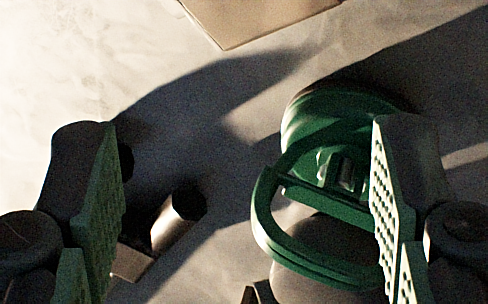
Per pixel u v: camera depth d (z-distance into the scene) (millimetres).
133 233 450
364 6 336
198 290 504
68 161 202
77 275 178
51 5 374
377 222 211
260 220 341
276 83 375
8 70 409
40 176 462
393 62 352
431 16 332
